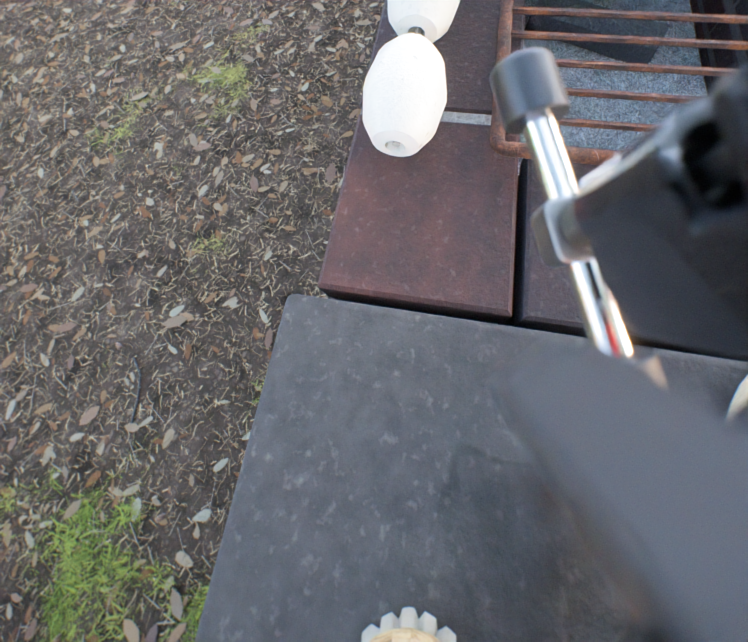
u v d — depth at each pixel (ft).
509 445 1.054
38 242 3.313
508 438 1.061
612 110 2.622
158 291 3.047
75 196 3.455
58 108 3.917
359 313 1.229
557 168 0.296
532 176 1.388
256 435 1.114
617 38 1.518
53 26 4.434
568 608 0.914
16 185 3.573
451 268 1.277
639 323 0.182
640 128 1.353
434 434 1.079
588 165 1.387
